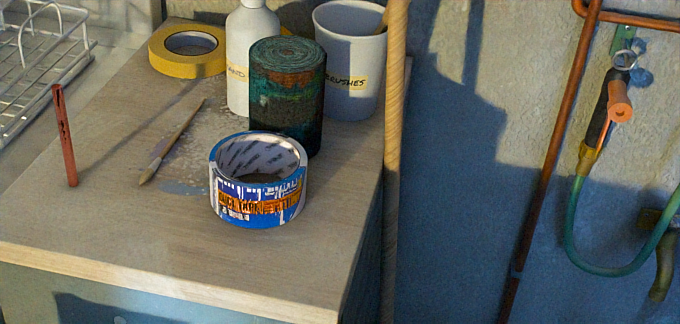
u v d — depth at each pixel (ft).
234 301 2.691
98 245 2.788
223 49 3.858
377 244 3.974
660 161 4.199
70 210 2.928
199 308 2.832
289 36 3.236
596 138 3.939
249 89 3.165
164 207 2.984
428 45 4.081
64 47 4.078
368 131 3.517
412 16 4.004
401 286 5.145
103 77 3.836
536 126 4.231
